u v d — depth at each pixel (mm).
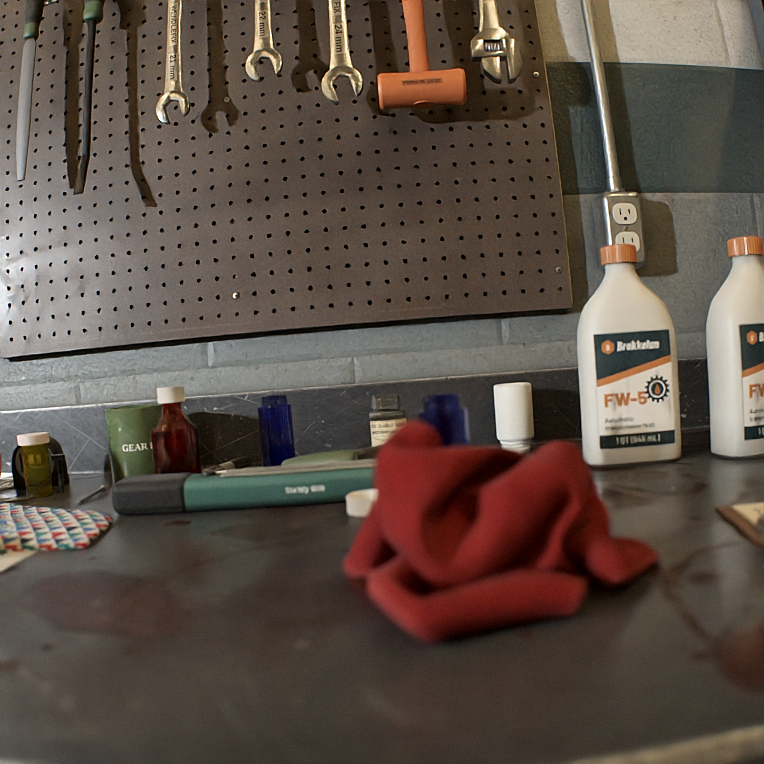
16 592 365
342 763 190
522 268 838
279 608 336
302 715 222
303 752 197
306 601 345
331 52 780
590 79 848
